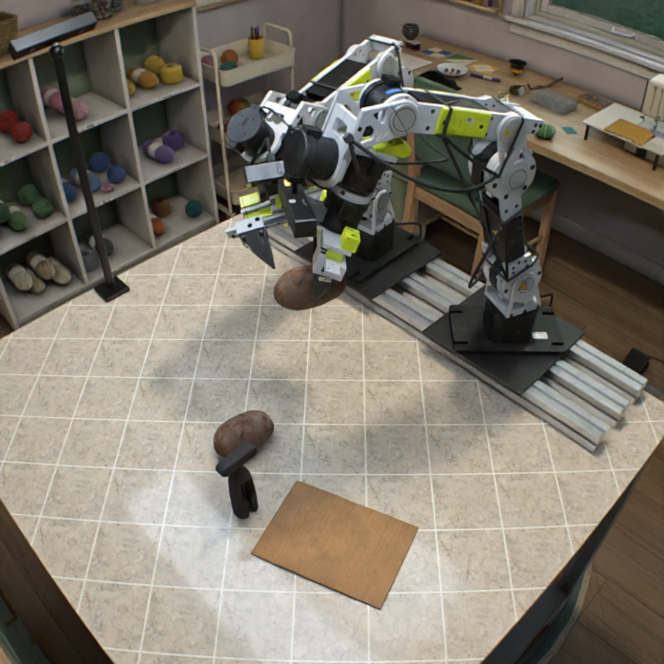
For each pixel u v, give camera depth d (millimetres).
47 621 1759
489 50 2994
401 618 890
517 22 2763
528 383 1157
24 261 2867
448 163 2448
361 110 788
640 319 2743
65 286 2795
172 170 2847
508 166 940
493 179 925
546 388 1156
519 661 1687
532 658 1693
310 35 3463
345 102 848
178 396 1198
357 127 798
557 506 1022
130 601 901
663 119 2152
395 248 1436
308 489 1047
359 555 959
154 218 3064
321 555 959
